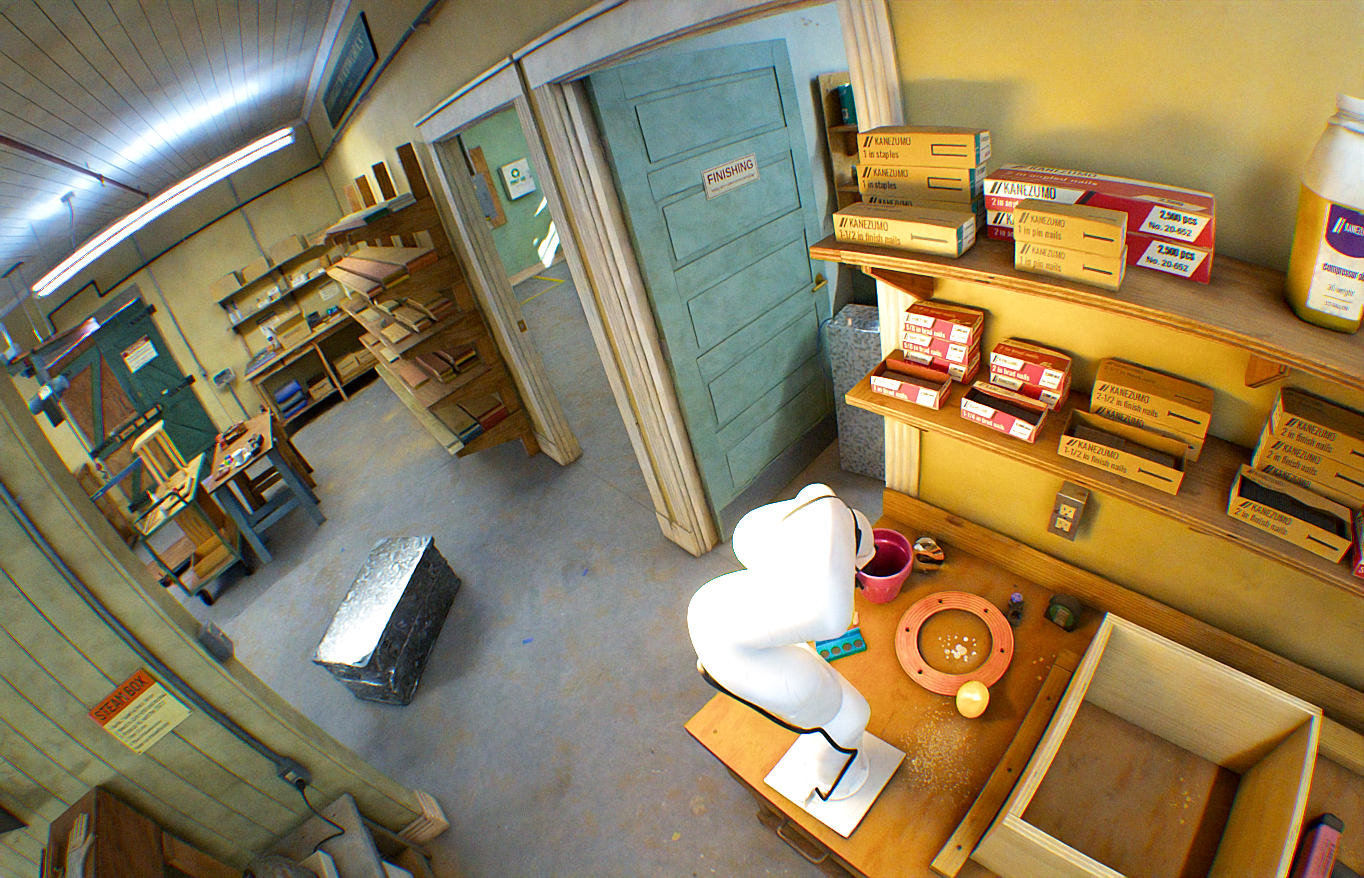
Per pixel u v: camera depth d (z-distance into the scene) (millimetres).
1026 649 941
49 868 467
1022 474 1007
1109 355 740
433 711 2141
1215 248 515
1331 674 520
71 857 520
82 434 3845
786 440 2678
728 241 2041
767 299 2280
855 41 756
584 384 4294
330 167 4815
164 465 4683
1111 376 695
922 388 881
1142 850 545
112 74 1325
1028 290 566
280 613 2891
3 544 583
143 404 4357
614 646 2263
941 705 914
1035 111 626
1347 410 419
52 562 685
